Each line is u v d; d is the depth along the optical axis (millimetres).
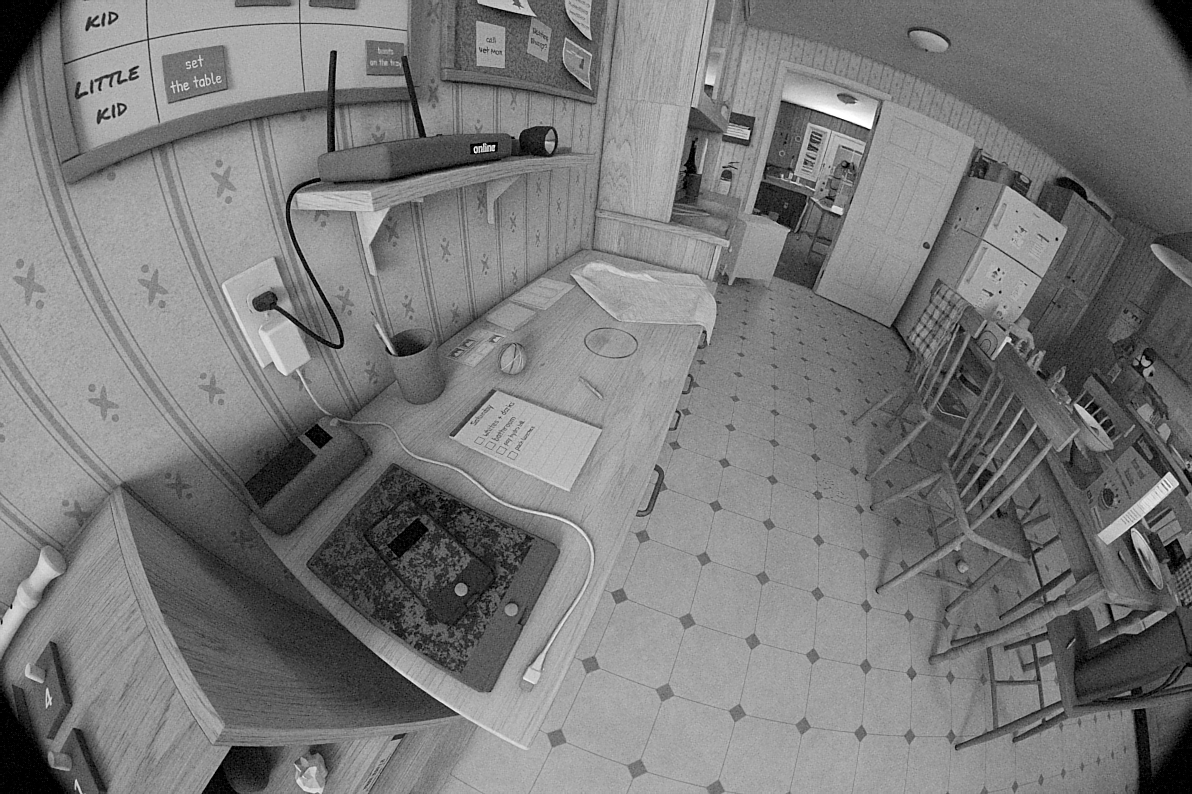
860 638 840
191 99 111
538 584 312
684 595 976
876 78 1736
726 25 917
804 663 798
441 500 365
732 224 1143
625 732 661
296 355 311
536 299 767
